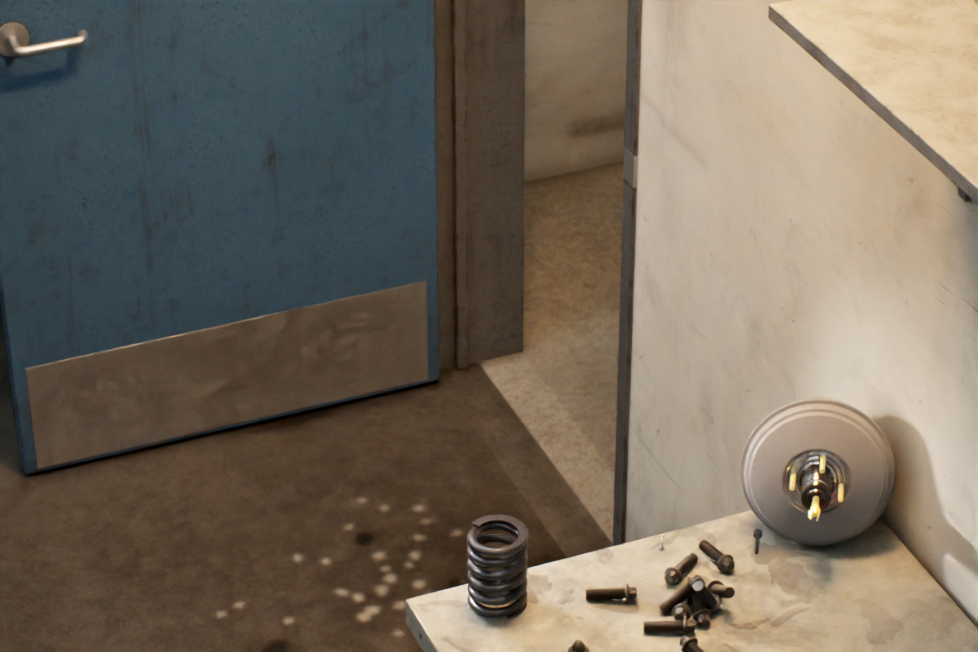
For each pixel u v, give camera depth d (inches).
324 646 191.89
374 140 205.78
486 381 221.14
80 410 208.05
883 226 140.76
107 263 202.12
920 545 144.42
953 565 141.16
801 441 142.39
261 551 201.56
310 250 208.79
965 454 137.32
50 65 191.46
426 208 211.01
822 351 151.17
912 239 137.95
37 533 203.51
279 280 209.12
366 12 199.54
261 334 211.05
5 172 194.56
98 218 199.74
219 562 200.41
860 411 142.81
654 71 165.42
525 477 209.55
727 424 166.42
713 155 159.72
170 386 210.23
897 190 138.37
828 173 145.62
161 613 195.15
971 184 111.04
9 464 211.32
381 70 202.73
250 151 201.93
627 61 168.46
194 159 200.37
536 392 219.70
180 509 206.15
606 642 138.50
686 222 165.79
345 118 203.71
